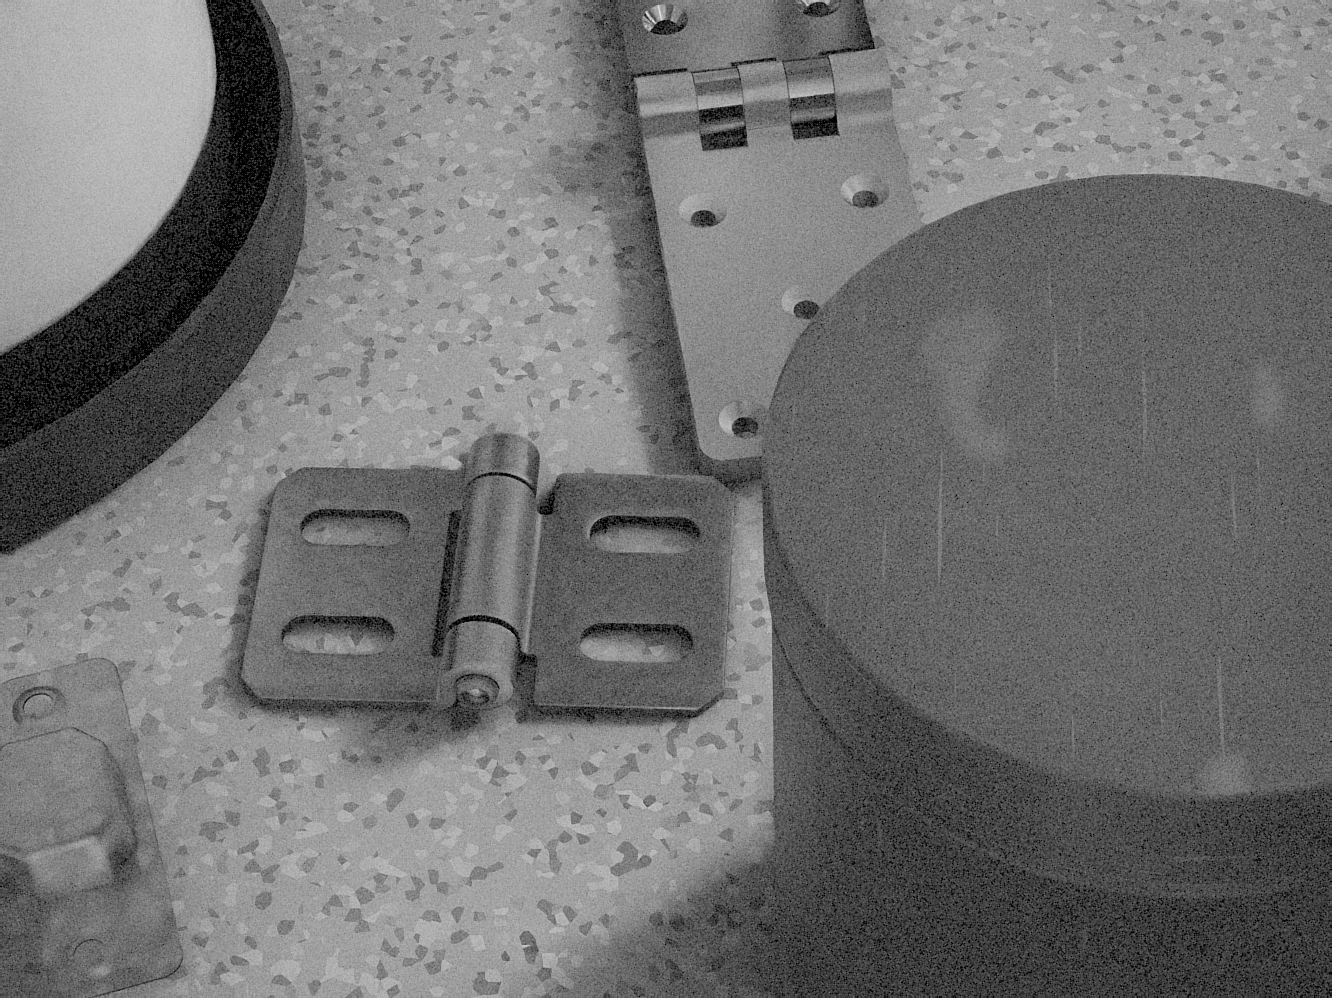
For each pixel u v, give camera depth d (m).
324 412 0.543
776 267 0.553
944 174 0.575
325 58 0.603
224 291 0.532
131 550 0.524
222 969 0.470
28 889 0.463
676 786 0.489
